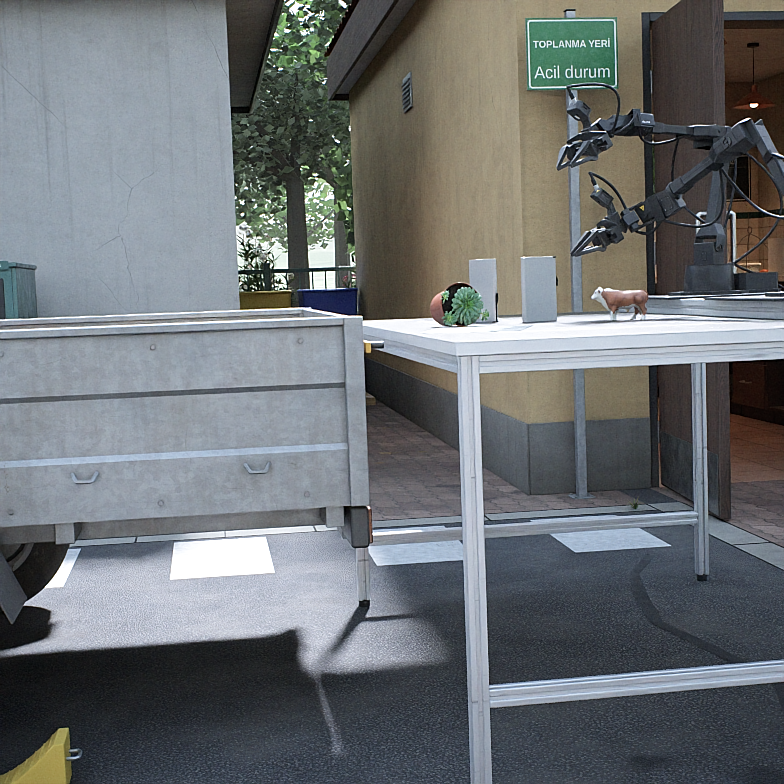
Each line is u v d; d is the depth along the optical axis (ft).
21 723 9.790
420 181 27.353
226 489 8.938
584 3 18.774
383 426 29.161
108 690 10.524
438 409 26.309
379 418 30.918
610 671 10.536
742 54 35.029
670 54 18.010
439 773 8.489
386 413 32.042
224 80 23.274
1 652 11.767
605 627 11.856
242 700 10.142
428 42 25.648
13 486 8.735
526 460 19.169
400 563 14.858
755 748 8.724
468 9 21.825
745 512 17.220
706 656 10.849
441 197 25.077
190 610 13.054
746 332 7.925
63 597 13.818
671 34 17.919
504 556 15.045
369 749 8.973
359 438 8.991
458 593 13.349
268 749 9.046
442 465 22.652
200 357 8.844
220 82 23.267
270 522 9.577
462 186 23.034
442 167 24.824
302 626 12.281
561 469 19.227
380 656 11.199
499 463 20.977
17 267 20.474
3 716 9.969
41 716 9.936
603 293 10.175
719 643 11.213
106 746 9.225
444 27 23.960
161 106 23.155
